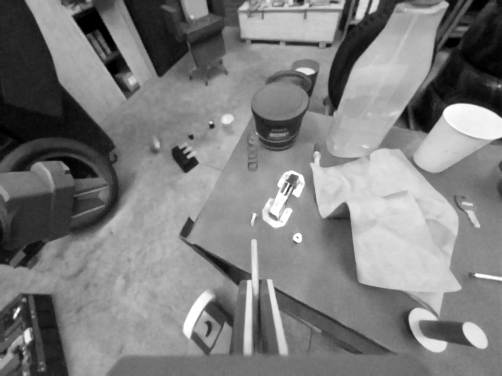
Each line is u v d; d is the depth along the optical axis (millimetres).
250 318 76
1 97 938
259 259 255
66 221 262
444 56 1884
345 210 232
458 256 227
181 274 1048
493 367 174
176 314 944
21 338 851
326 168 315
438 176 288
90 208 303
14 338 844
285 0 2269
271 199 302
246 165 350
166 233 1200
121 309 989
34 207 219
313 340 821
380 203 196
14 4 587
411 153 317
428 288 179
